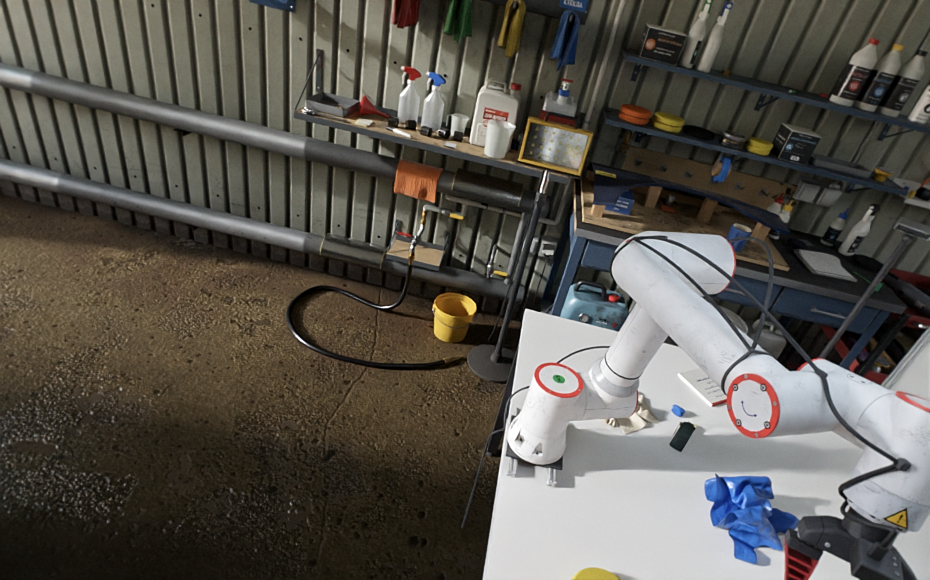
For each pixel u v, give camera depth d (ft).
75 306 8.227
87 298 8.423
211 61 8.454
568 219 9.063
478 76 8.053
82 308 8.219
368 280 10.291
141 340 7.919
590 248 7.259
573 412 4.065
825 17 7.090
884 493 1.979
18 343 7.417
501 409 6.921
